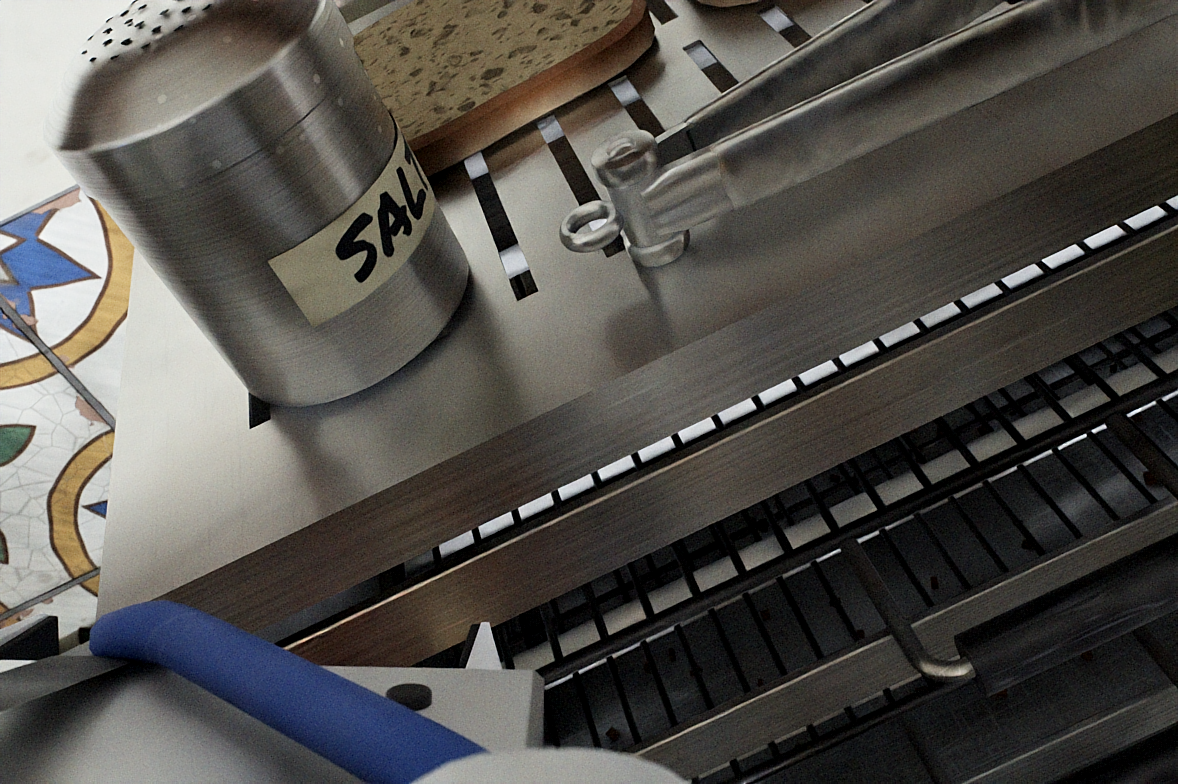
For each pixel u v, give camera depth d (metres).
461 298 0.288
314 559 0.258
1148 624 0.475
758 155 0.257
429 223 0.275
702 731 0.348
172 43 0.230
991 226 0.251
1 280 0.522
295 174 0.241
